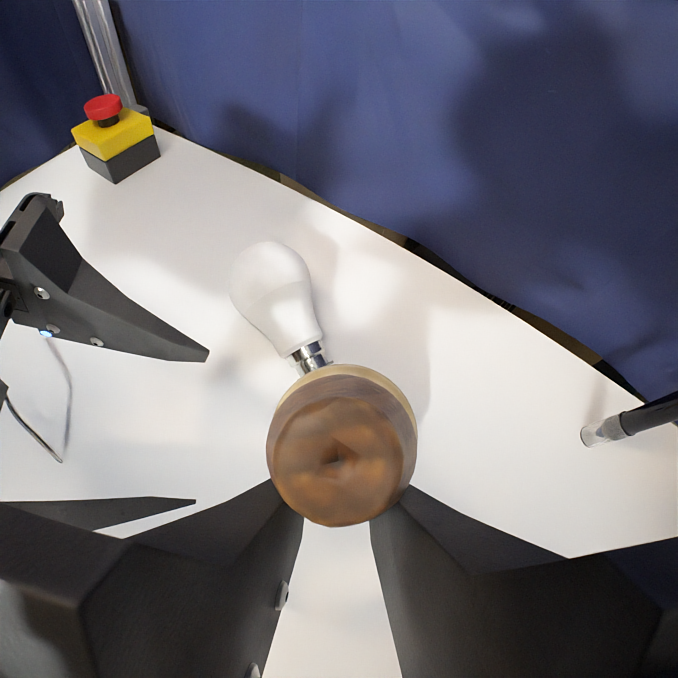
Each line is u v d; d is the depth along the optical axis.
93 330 0.114
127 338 0.116
